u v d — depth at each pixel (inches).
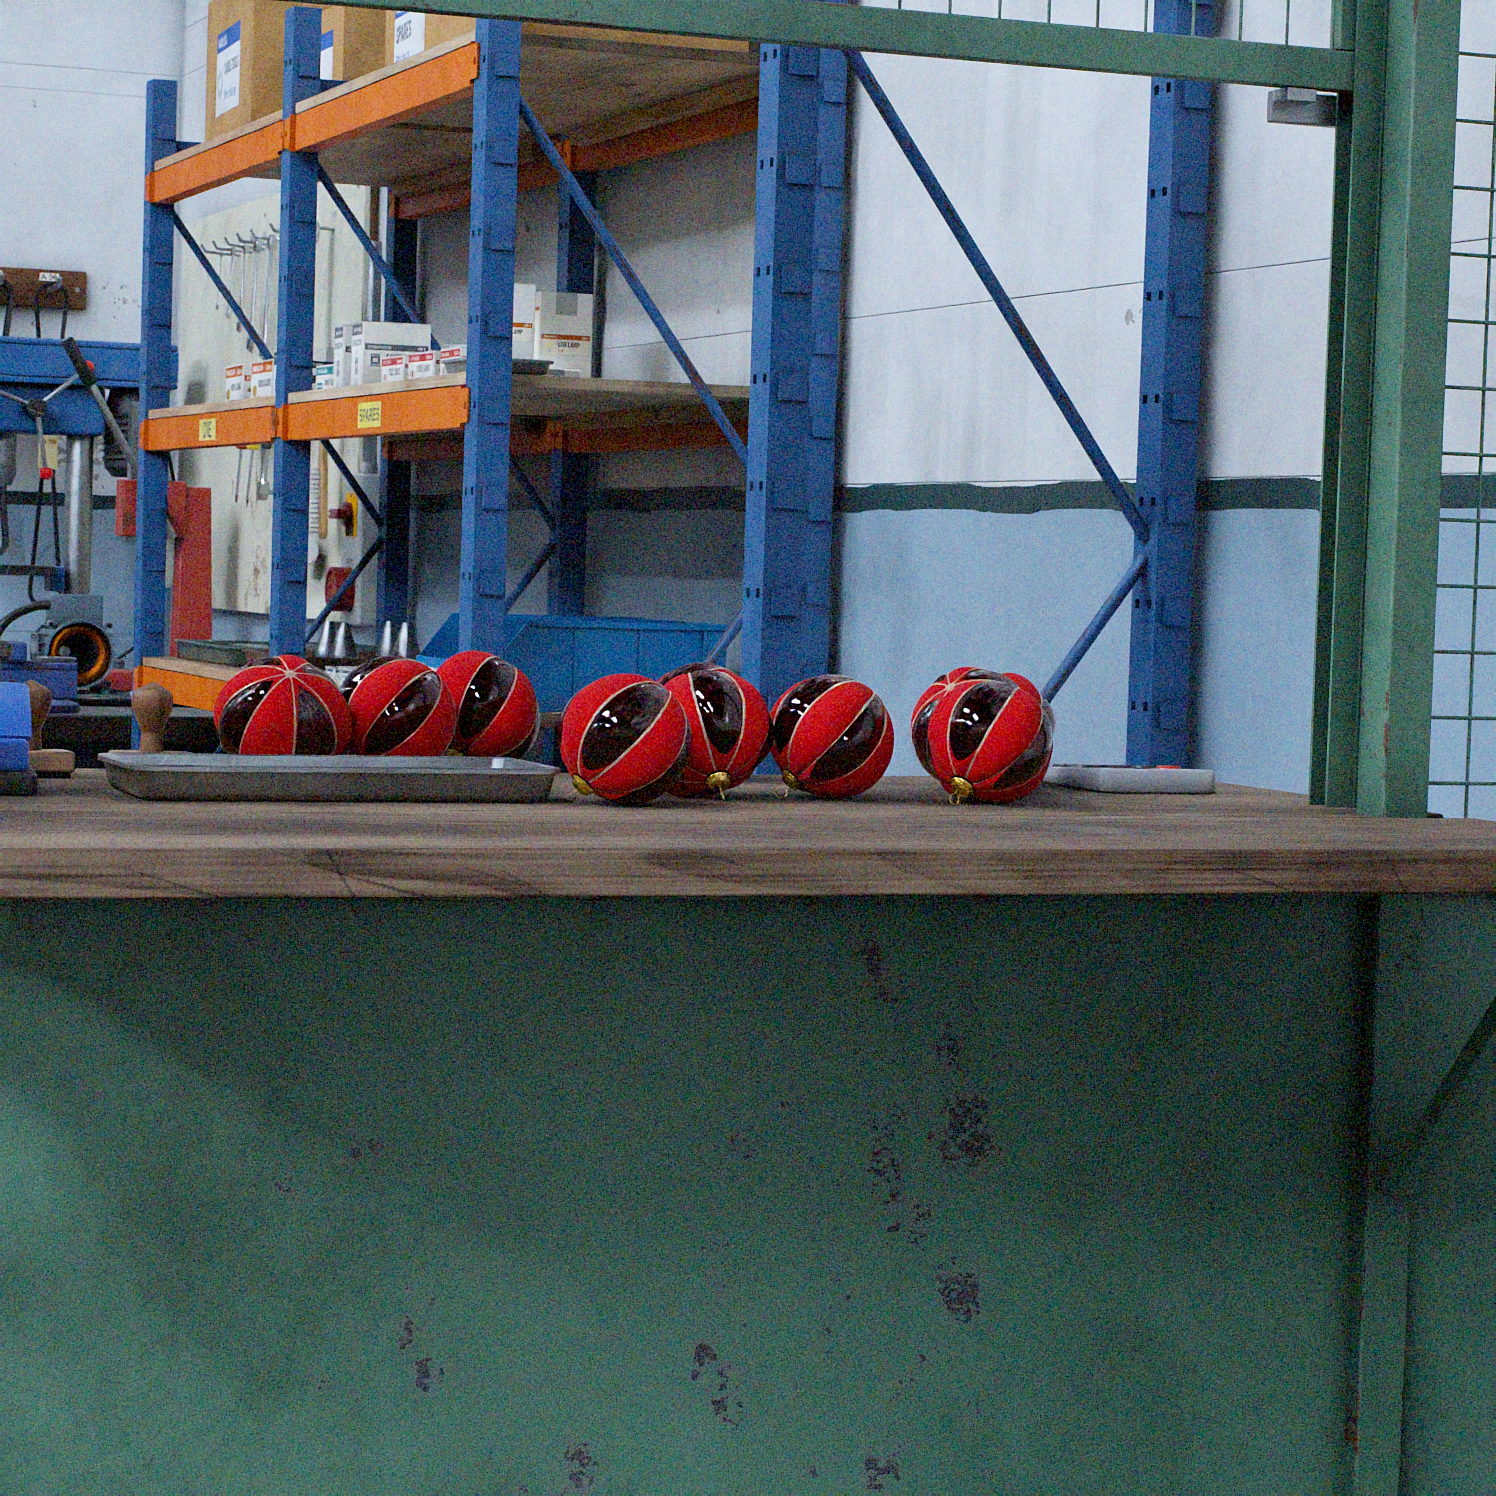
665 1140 100.82
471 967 98.49
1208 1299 107.32
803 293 134.47
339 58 207.70
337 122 192.13
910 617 167.83
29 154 306.44
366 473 249.29
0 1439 94.63
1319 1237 108.55
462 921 98.32
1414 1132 106.41
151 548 235.79
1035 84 156.21
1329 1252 108.71
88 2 307.46
